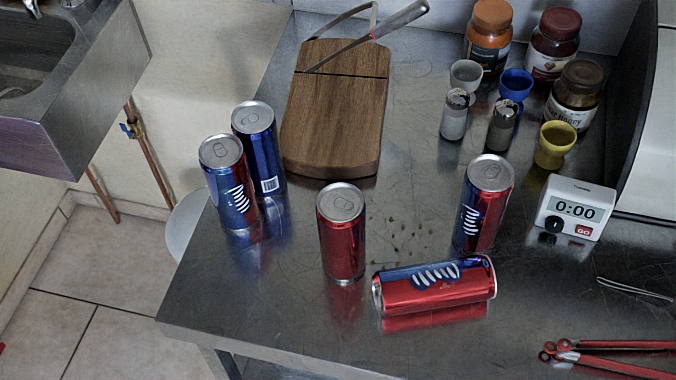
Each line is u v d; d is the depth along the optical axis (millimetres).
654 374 733
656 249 845
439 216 885
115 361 1719
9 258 1754
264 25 1207
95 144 1207
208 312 814
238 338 793
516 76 970
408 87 1025
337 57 1023
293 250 861
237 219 852
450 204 895
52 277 1870
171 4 1224
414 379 757
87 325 1784
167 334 844
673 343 748
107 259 1899
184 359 1717
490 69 1016
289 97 976
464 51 1020
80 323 1785
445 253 851
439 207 893
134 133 1514
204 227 886
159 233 1945
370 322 799
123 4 1210
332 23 1031
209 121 1498
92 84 1161
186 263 855
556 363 762
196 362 1711
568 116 922
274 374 1149
